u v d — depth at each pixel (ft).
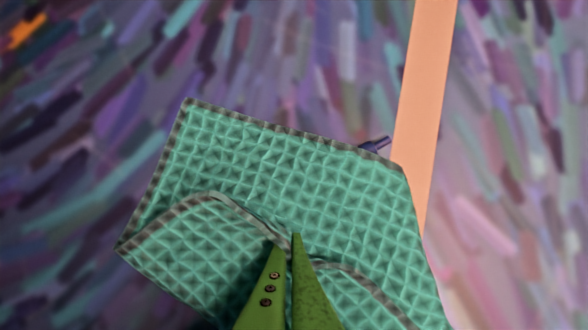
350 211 0.730
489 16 0.822
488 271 0.745
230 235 0.638
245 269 0.669
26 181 0.777
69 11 0.831
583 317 0.731
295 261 0.571
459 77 0.802
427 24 0.820
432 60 0.808
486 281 0.742
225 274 0.663
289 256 0.599
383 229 0.722
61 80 0.808
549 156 0.777
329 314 0.481
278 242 0.573
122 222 0.764
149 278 0.678
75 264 0.753
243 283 0.673
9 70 0.812
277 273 0.548
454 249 0.751
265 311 0.488
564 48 0.810
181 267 0.651
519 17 0.821
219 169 0.762
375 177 0.735
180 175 0.766
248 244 0.652
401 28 0.819
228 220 0.617
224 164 0.764
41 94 0.804
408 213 0.728
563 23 0.818
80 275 0.750
